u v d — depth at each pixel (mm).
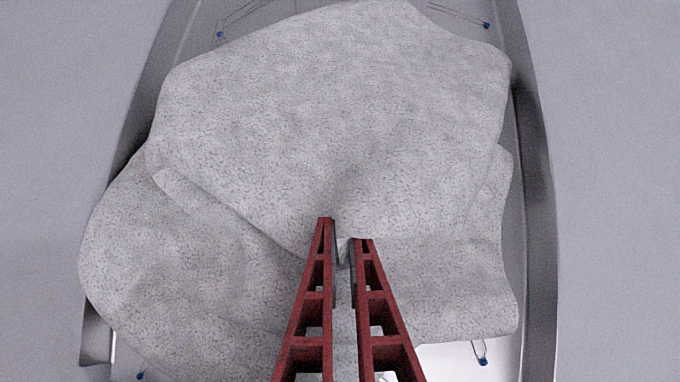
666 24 198
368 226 104
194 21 171
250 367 116
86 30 171
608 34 189
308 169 127
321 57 146
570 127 163
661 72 183
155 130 112
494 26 179
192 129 113
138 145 141
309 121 133
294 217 119
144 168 128
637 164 160
